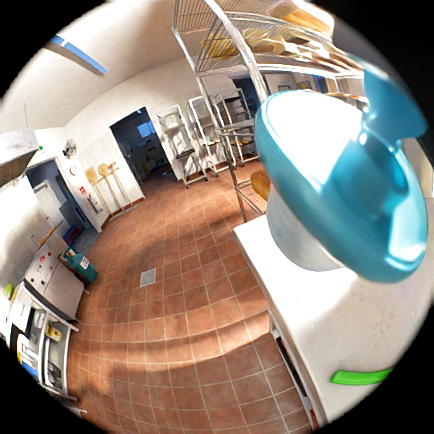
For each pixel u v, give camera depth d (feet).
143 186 16.520
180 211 7.773
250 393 1.256
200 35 3.965
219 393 1.399
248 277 3.561
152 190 13.338
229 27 0.413
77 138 7.711
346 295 0.317
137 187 11.224
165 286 4.154
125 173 10.414
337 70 1.181
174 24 0.798
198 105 9.017
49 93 2.162
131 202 11.718
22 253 2.633
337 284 0.368
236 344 2.285
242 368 1.796
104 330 3.098
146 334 2.910
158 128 9.338
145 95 7.749
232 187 7.991
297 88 8.833
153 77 7.080
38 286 2.216
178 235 6.097
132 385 1.572
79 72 2.651
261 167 9.045
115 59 3.541
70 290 3.684
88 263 5.302
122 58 3.793
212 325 2.809
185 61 6.795
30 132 2.054
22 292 1.348
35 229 3.874
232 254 4.373
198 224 6.251
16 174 2.413
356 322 0.222
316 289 0.400
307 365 0.210
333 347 0.210
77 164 8.603
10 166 1.748
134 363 2.168
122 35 1.885
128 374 1.857
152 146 21.438
